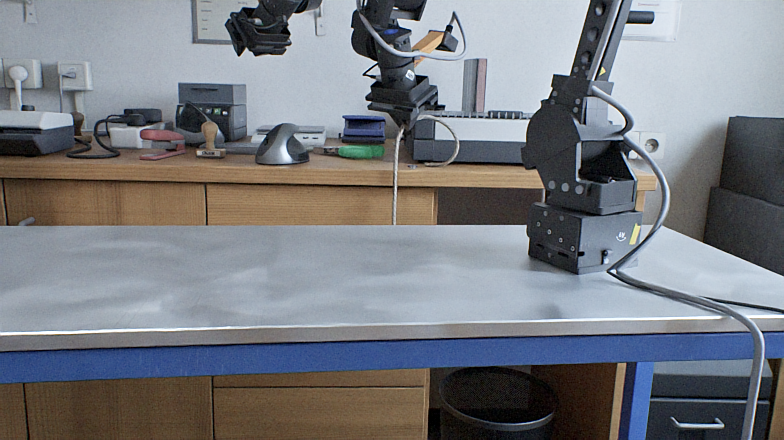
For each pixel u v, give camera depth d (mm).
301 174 1094
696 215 1800
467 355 571
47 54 1607
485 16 1648
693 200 1790
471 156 1191
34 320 538
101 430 1198
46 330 518
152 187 1104
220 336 534
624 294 649
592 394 1378
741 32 1695
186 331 530
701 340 599
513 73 1684
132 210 1111
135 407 1192
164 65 1628
